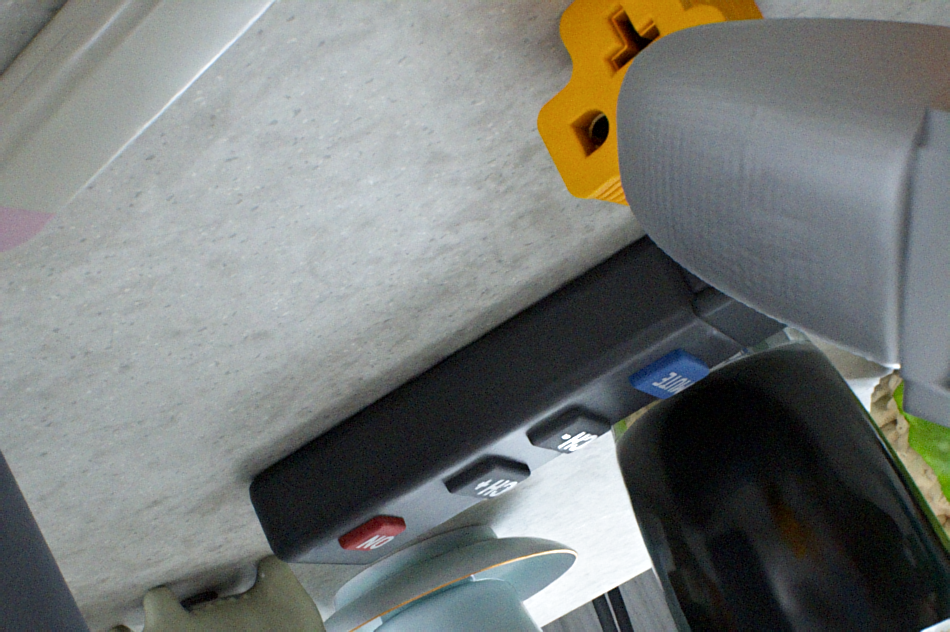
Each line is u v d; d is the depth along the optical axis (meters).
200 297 0.270
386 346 0.333
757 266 0.120
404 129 0.245
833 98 0.111
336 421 0.365
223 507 0.389
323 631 0.453
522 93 0.251
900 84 0.109
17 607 0.223
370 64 0.223
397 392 0.359
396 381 0.357
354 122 0.236
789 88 0.114
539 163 0.280
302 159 0.240
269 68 0.212
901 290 0.112
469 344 0.355
